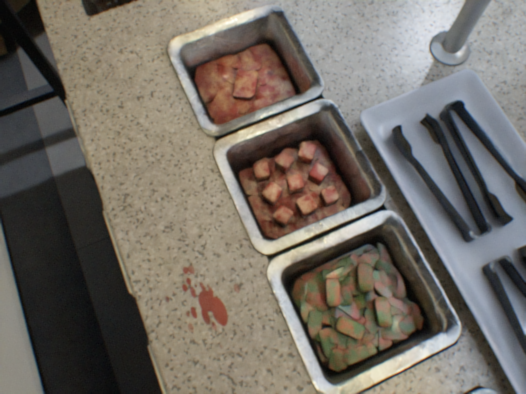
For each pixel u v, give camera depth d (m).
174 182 0.554
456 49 0.605
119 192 0.549
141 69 0.609
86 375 1.308
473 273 0.514
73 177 1.519
